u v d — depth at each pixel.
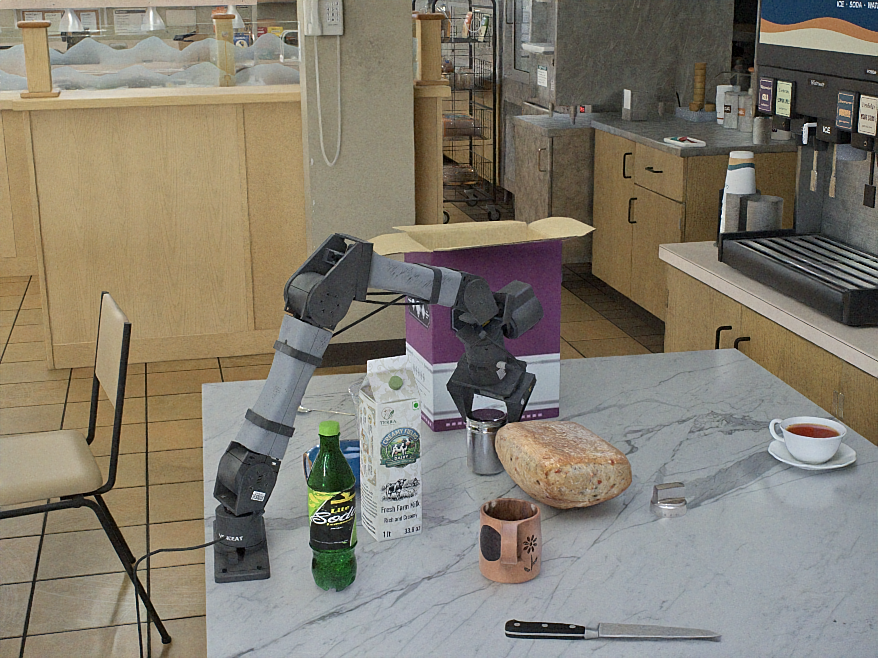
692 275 3.231
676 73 6.407
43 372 5.355
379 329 5.398
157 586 3.477
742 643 1.533
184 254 5.392
